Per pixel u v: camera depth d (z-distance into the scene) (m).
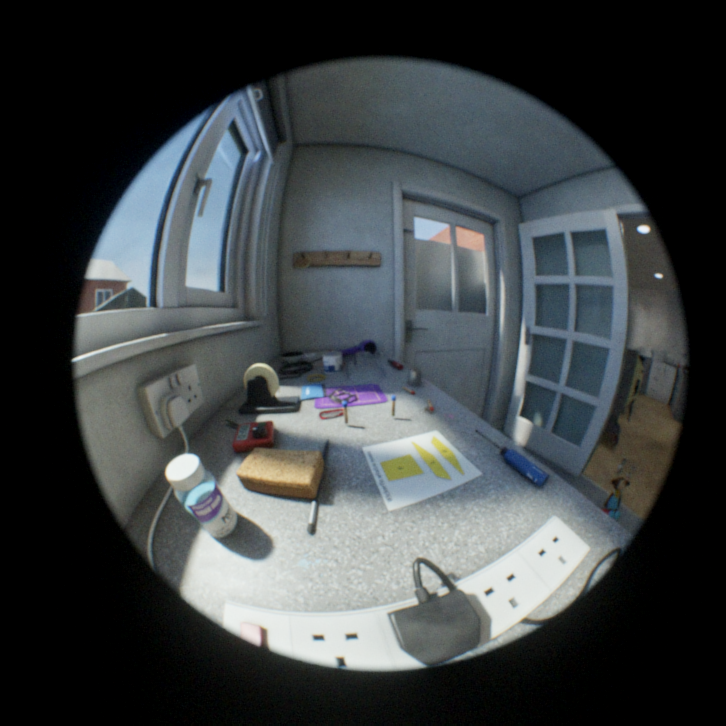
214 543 0.094
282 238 0.910
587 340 0.847
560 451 1.036
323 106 0.395
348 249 1.027
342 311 1.114
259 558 0.100
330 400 0.469
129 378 0.120
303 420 0.376
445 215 1.168
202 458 0.213
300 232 0.928
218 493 0.121
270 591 0.069
